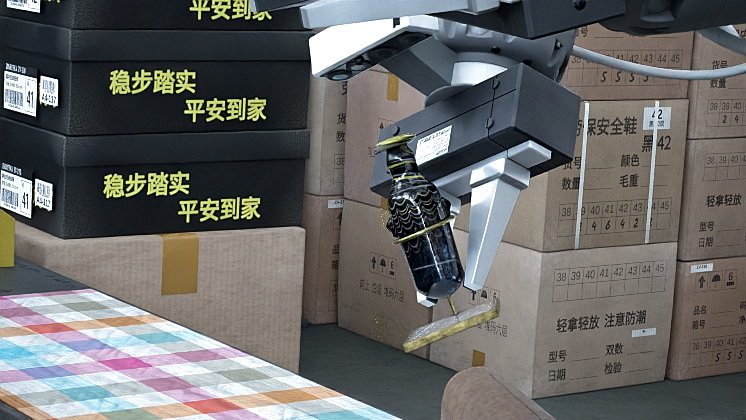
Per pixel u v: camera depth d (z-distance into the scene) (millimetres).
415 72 1115
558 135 1080
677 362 4836
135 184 2204
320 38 1121
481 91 1099
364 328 5145
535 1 732
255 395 1567
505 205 1081
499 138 1072
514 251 4611
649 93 4644
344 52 1101
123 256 2188
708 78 1366
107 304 1881
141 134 2195
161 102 2200
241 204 2288
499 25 757
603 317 4675
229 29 2233
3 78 2280
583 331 4644
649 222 4710
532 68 1129
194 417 1491
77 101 2139
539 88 1081
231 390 1579
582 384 4670
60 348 1689
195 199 2251
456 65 1120
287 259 2317
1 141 2286
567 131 1086
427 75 1114
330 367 4794
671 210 4748
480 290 4726
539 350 4570
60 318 1809
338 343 5060
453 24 1122
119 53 2155
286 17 2275
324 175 5202
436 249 1071
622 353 4733
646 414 4506
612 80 4567
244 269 2284
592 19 743
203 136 2239
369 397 4523
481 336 4730
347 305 5206
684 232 4789
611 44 4545
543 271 4538
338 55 1106
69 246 2147
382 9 734
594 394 4668
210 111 2239
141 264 2203
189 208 2249
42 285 1959
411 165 1082
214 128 2246
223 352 1707
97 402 1520
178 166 2231
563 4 737
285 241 2311
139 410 1503
